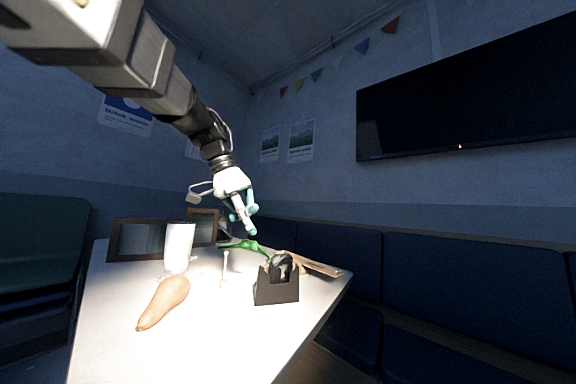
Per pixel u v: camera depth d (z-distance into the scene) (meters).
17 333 0.731
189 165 1.469
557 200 0.560
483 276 0.613
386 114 0.927
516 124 0.604
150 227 0.572
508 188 0.642
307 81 1.480
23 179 0.759
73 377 0.174
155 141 1.245
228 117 1.827
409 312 0.727
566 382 0.481
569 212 0.540
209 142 0.318
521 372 0.514
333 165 1.183
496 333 0.558
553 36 0.571
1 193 0.692
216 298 0.370
